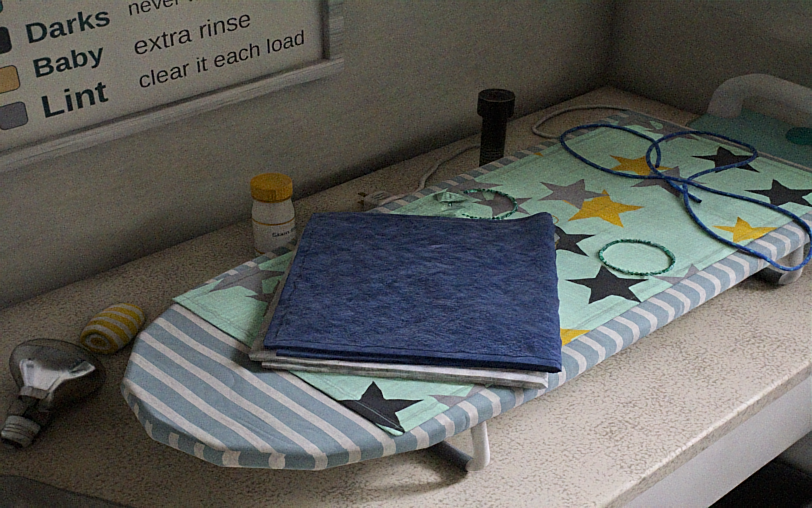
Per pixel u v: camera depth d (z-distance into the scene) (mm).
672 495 1014
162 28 1084
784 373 1048
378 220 1046
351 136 1352
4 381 1021
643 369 1050
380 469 928
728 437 1035
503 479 920
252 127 1239
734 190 1139
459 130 1485
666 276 997
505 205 1105
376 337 886
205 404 837
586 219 1082
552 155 1202
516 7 1434
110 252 1196
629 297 966
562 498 902
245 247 1229
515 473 926
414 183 1364
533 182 1148
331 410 833
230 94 1168
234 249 1225
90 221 1157
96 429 966
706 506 1096
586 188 1137
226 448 798
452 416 831
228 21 1132
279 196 1151
